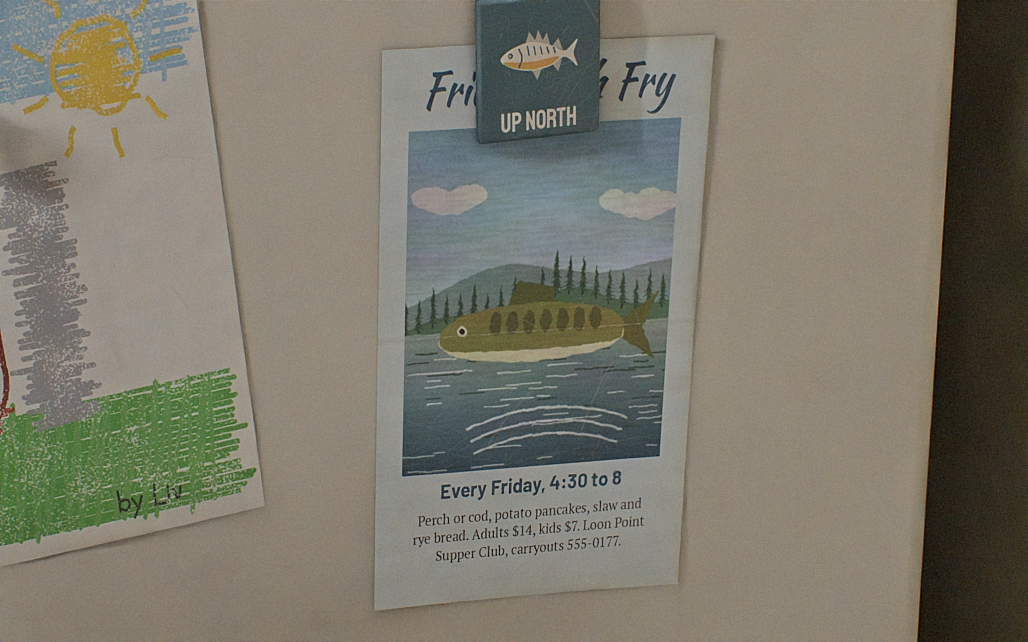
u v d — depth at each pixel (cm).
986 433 142.3
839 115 111.3
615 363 113.9
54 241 106.7
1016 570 139.2
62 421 110.0
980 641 146.1
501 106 107.5
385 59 106.2
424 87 107.1
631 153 110.1
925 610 155.8
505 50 106.6
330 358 111.2
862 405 117.2
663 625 119.8
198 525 113.2
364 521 114.7
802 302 114.5
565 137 109.2
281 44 105.3
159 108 105.3
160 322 109.0
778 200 112.3
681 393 115.1
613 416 115.0
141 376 109.8
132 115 105.2
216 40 104.7
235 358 110.3
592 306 112.6
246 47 105.1
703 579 119.3
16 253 106.6
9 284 107.1
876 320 115.6
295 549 114.6
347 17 105.4
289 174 107.6
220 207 107.5
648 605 119.2
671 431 115.8
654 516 117.4
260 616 115.6
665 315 113.4
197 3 103.9
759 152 111.3
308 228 108.7
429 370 112.3
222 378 110.6
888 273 114.8
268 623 115.8
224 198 107.4
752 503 118.1
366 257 109.7
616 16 107.6
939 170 113.4
